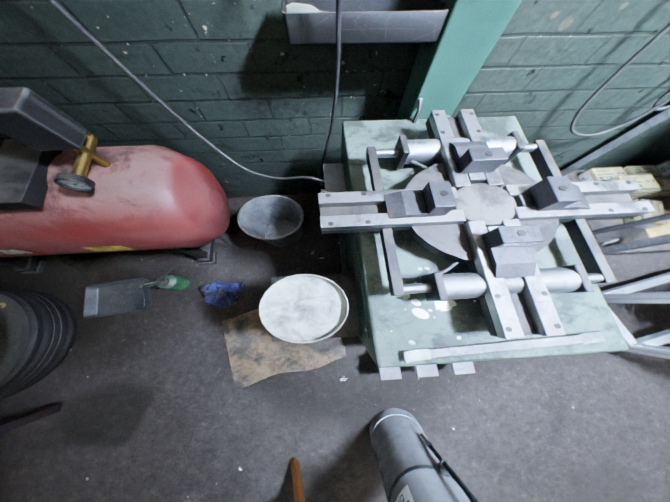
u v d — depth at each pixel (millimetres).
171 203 598
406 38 423
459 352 407
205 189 703
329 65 568
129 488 809
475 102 705
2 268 1068
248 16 463
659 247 968
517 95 689
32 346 824
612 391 938
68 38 481
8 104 363
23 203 492
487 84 646
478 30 414
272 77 589
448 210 387
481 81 636
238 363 941
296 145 847
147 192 563
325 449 857
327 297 500
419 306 441
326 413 895
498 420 897
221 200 796
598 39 546
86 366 937
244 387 921
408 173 547
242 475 827
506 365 964
